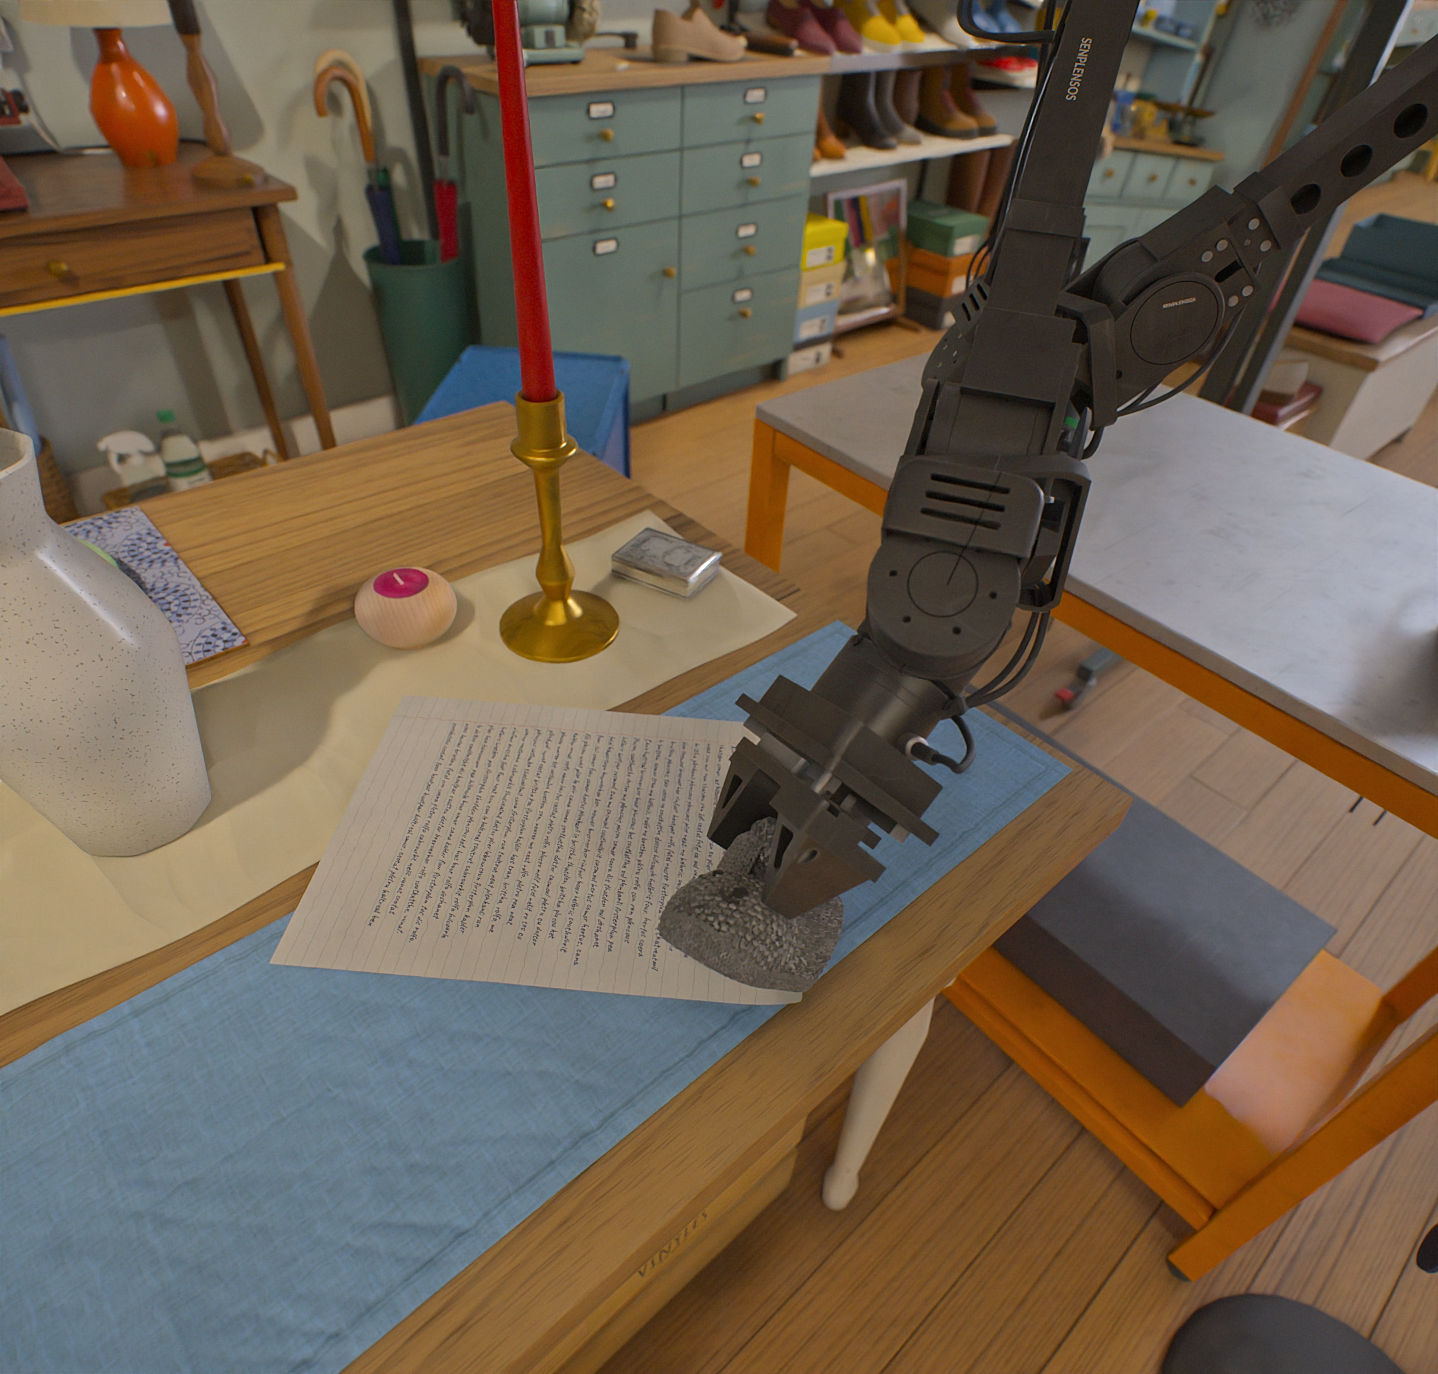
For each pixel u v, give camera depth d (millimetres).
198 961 474
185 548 756
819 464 962
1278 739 690
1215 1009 1032
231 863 520
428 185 2201
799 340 2891
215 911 496
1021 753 620
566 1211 394
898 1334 996
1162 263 519
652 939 496
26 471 394
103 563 452
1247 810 1610
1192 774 1670
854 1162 987
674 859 537
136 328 1973
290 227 2065
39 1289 362
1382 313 2165
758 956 382
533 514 823
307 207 2066
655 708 637
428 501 832
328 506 816
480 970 477
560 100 1939
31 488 401
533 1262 379
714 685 659
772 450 1011
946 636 343
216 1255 374
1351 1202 1123
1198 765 1689
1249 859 1525
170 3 1441
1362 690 675
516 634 677
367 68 1998
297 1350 352
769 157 2381
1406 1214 1116
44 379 1913
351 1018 454
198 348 2073
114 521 774
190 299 2011
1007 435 402
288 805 554
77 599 426
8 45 1586
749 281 2566
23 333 1848
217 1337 353
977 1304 1021
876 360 3091
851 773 369
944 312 3292
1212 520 855
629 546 745
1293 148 515
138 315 1962
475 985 470
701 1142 419
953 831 565
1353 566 806
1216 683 711
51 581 417
